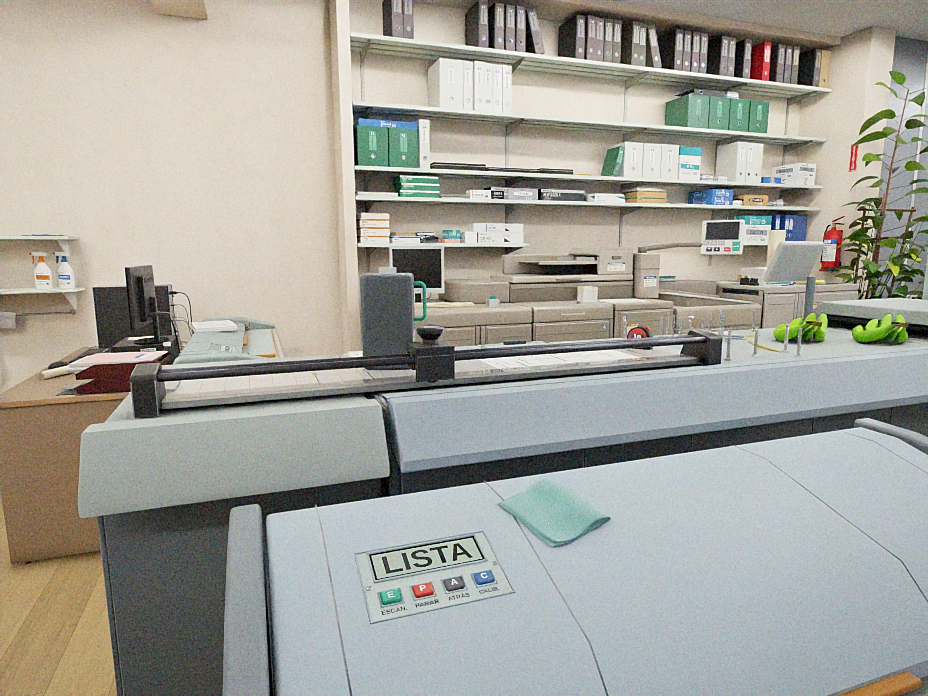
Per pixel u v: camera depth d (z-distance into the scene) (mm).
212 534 1082
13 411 2483
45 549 2603
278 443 1040
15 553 2566
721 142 5562
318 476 1041
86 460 945
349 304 4314
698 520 883
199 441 1004
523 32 4473
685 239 5669
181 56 4028
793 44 5473
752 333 2172
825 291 5038
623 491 932
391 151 4275
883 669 735
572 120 4703
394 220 4692
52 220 3921
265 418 1051
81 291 4039
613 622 698
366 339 1424
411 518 833
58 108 3839
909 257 5181
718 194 5319
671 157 5094
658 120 5369
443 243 4496
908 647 761
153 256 4155
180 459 985
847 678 717
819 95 5694
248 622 633
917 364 1606
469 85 4405
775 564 811
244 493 1002
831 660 725
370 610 683
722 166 5497
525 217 5070
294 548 761
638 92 5256
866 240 4992
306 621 662
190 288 4266
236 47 4132
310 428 1067
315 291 4568
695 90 5070
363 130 4191
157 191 4102
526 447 1176
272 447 1035
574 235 5257
